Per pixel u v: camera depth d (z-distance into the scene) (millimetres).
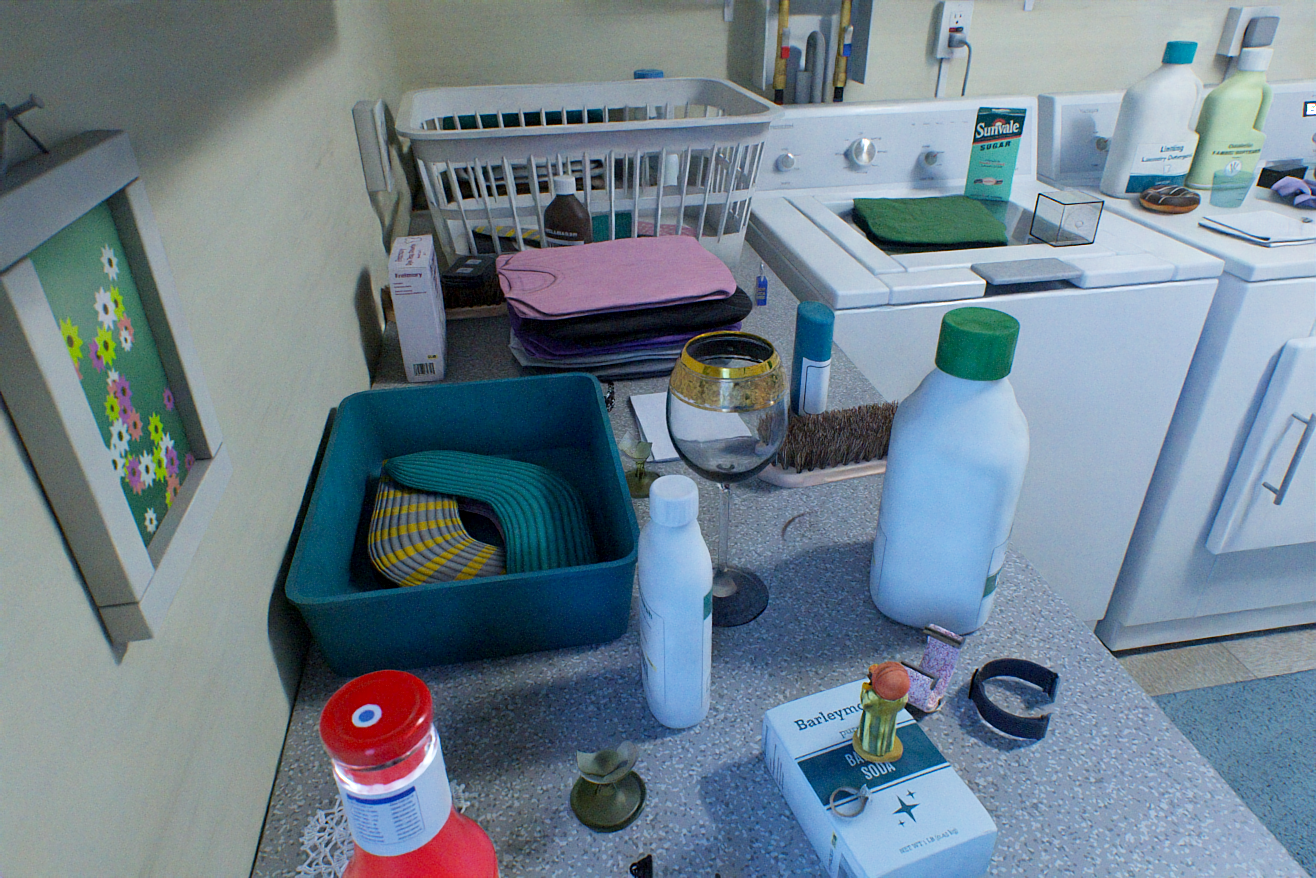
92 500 348
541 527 753
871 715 510
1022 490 1617
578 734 603
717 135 1292
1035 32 2002
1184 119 1700
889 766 521
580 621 655
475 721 614
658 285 1076
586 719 615
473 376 1097
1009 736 598
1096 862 518
